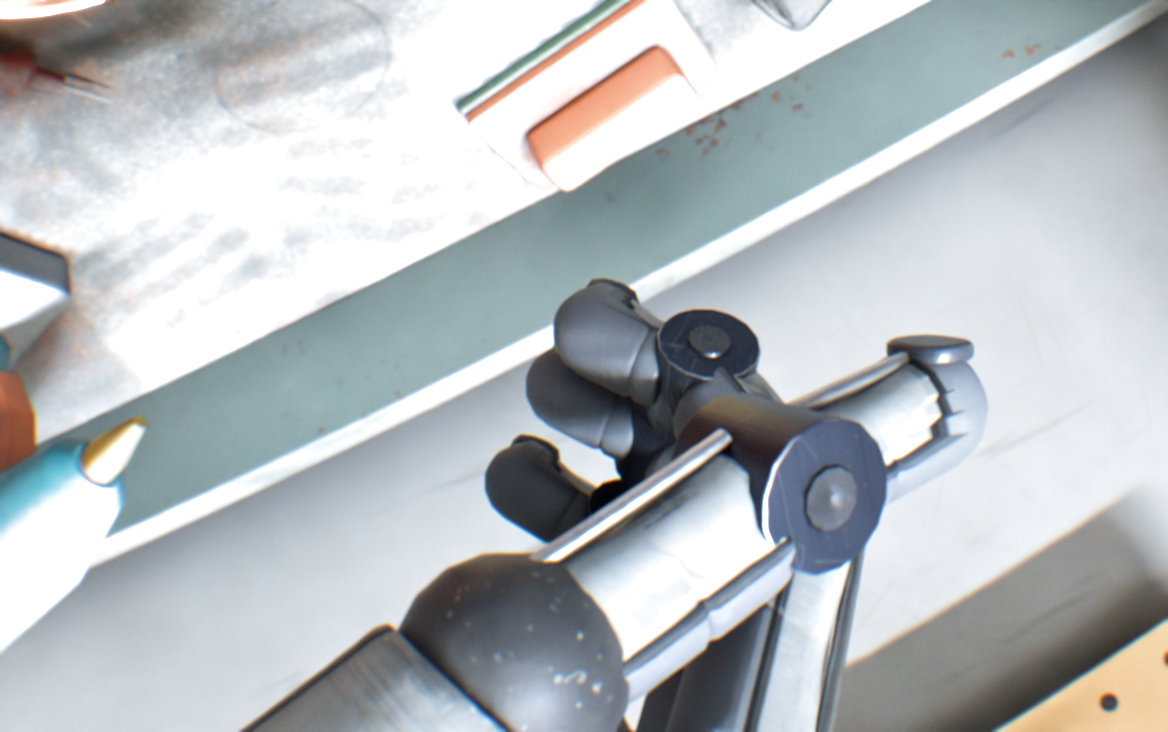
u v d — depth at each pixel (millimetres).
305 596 420
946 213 494
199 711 390
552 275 466
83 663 407
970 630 376
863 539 116
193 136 388
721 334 159
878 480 118
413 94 424
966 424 128
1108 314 449
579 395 173
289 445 430
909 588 390
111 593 428
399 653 92
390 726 86
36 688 400
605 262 466
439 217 472
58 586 294
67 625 419
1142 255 463
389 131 430
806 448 113
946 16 522
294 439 431
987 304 462
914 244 487
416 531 434
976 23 516
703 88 497
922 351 131
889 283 477
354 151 428
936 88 496
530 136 440
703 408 125
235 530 443
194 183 401
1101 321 447
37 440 443
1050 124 515
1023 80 495
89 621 420
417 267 478
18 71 324
